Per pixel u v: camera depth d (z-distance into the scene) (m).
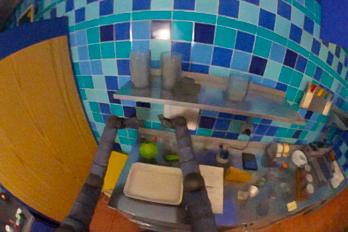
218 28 0.520
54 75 0.586
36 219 0.312
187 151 0.552
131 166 0.699
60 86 0.658
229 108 0.468
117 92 0.525
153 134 0.966
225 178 0.685
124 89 0.550
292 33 0.412
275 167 0.724
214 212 0.525
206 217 0.321
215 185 0.642
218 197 0.588
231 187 0.642
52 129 0.625
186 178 0.473
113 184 0.874
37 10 0.436
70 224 0.230
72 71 0.742
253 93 0.614
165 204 0.566
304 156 0.701
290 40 0.440
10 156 0.278
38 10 0.439
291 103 0.647
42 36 0.397
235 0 0.414
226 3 0.435
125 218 1.095
